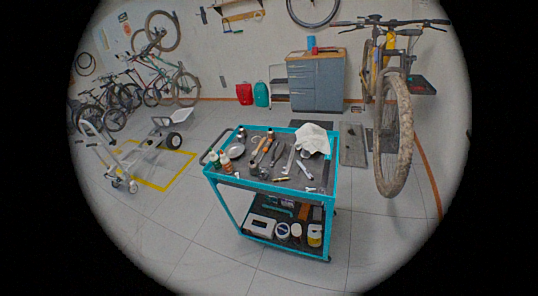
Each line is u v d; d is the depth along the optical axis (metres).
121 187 1.990
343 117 2.515
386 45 1.005
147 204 1.734
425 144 1.615
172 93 3.131
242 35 2.852
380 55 0.987
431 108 1.527
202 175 2.003
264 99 3.063
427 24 0.828
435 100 1.449
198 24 3.004
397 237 1.112
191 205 1.671
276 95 2.995
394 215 1.258
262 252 1.224
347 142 2.067
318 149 0.878
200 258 1.230
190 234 1.411
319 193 0.705
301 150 0.945
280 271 1.094
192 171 2.083
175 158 2.345
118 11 3.445
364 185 1.552
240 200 1.649
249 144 1.061
